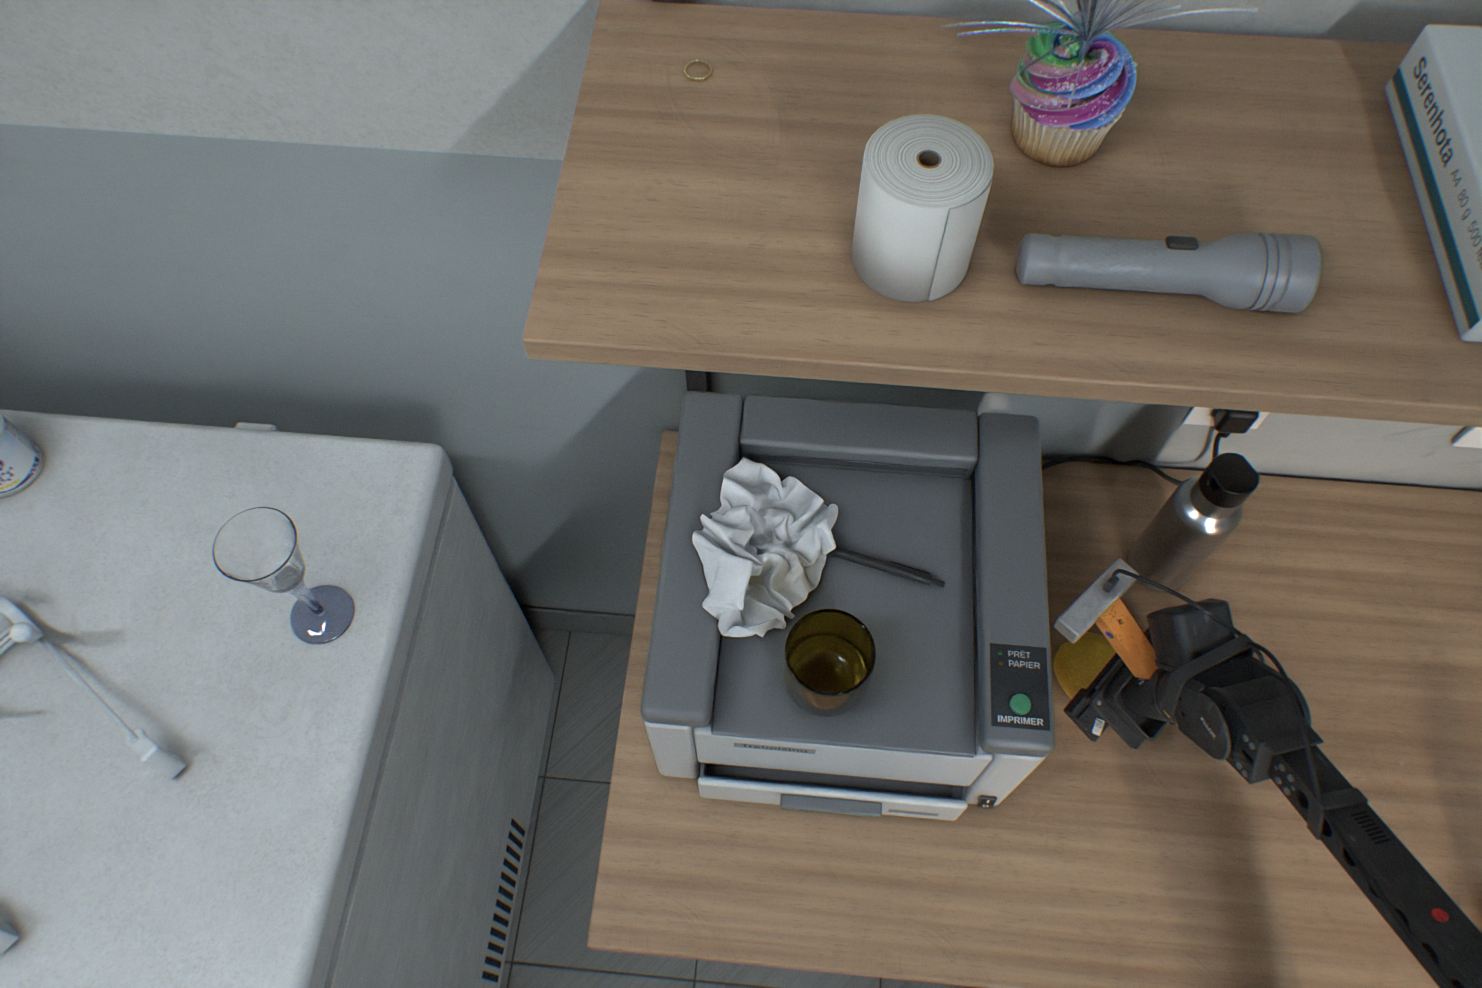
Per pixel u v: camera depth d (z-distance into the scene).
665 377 1.224
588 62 0.734
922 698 0.951
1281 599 1.208
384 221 1.030
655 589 1.218
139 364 1.306
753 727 0.940
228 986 0.933
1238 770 0.877
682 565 0.975
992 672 0.925
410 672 1.143
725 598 0.946
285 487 1.170
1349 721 1.140
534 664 1.726
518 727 1.650
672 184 0.680
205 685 1.063
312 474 1.177
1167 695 0.938
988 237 0.658
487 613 1.426
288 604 1.104
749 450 1.049
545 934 1.751
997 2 0.760
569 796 1.856
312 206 1.020
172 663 1.074
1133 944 1.037
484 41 0.831
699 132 0.702
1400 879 0.742
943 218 0.571
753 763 1.023
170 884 0.974
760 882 1.066
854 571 1.010
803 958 1.033
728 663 0.968
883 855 1.078
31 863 0.983
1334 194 0.673
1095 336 0.622
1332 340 0.619
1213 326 0.625
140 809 1.006
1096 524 1.254
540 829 1.830
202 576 1.120
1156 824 1.091
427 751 1.220
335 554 1.131
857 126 0.704
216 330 1.224
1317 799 0.795
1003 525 0.992
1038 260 0.616
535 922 1.759
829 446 1.035
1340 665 1.170
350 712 1.049
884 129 0.591
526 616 1.948
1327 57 0.732
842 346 0.619
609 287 0.641
